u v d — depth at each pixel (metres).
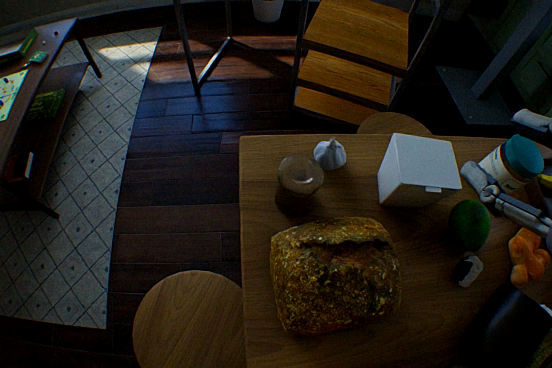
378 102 1.204
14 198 0.974
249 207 0.413
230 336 0.594
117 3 1.774
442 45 1.907
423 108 1.565
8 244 1.019
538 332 0.247
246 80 1.542
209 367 0.559
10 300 0.913
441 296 0.372
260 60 1.625
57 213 1.092
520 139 0.372
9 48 1.019
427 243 0.407
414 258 0.396
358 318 0.298
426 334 0.347
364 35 1.077
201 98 1.464
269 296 0.361
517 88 1.637
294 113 1.459
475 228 0.349
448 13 2.064
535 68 1.450
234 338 0.592
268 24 1.802
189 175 1.263
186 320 0.601
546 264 0.366
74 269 1.021
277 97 1.500
